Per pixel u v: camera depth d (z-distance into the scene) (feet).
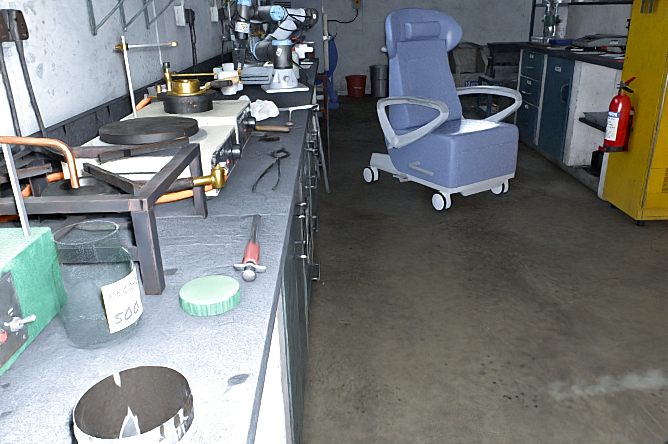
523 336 6.927
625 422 5.469
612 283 8.164
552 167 13.982
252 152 4.686
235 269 2.492
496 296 7.892
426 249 9.478
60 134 4.469
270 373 3.460
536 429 5.411
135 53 6.535
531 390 5.958
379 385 6.103
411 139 11.221
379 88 25.535
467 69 26.153
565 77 13.119
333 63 22.828
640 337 6.839
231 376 1.819
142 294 2.367
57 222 3.220
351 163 14.848
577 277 8.371
